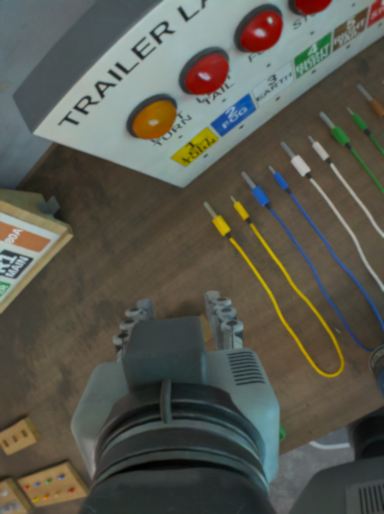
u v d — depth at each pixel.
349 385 0.419
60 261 0.585
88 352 0.577
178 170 0.420
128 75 0.216
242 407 0.113
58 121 0.216
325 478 0.484
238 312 0.472
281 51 0.290
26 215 0.495
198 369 0.116
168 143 0.342
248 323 0.468
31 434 0.641
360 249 0.402
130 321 0.238
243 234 0.462
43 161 0.525
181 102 0.286
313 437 0.441
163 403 0.101
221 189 0.469
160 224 0.507
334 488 0.446
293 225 0.436
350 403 0.419
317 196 0.421
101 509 0.067
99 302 0.559
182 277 0.500
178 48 0.217
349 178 0.404
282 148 0.433
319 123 0.411
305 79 0.376
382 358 0.365
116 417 0.108
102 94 0.218
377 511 0.352
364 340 0.410
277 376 0.457
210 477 0.073
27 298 0.626
